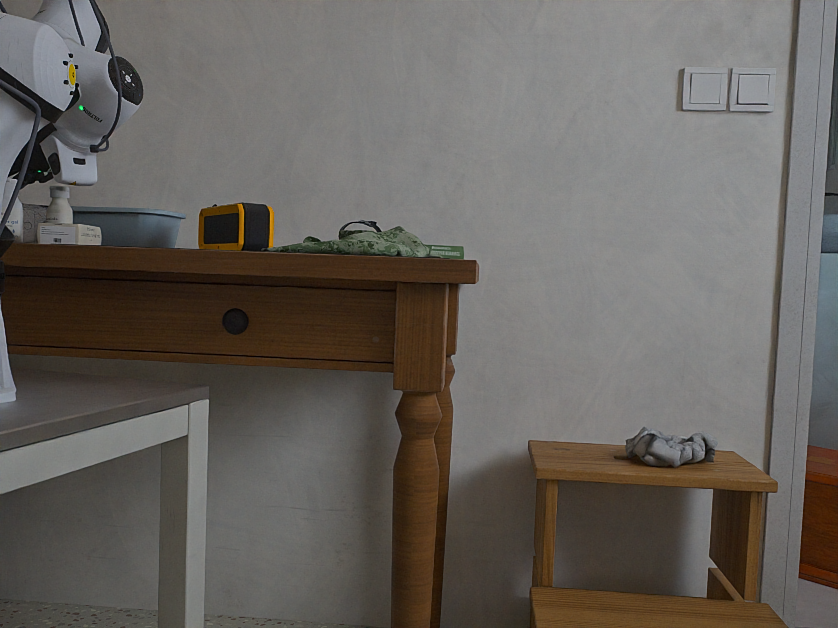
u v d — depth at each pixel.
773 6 1.489
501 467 1.581
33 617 1.602
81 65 1.082
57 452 0.697
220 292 1.021
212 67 1.583
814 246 1.496
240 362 1.026
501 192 1.550
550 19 1.524
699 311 1.532
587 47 1.521
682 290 1.532
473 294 1.566
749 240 1.516
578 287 1.548
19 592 1.681
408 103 1.555
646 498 1.561
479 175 1.552
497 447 1.579
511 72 1.535
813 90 1.480
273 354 1.020
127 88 1.111
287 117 1.576
